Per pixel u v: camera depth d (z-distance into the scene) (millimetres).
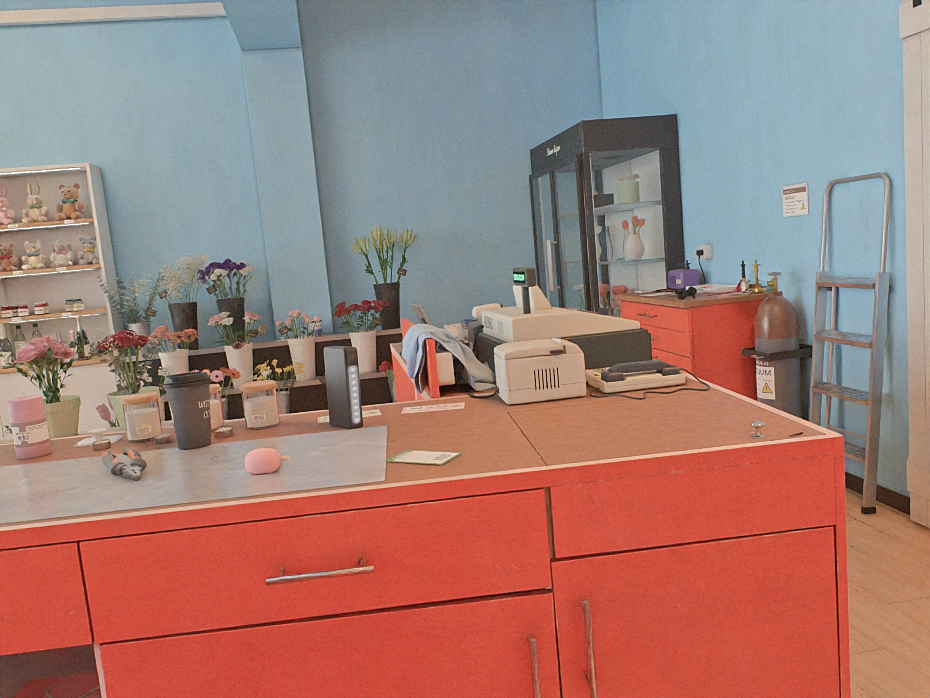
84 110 5611
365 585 1262
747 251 4298
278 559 1244
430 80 5982
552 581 1292
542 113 6151
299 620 1268
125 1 5574
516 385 1783
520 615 1291
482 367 2123
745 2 4050
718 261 4632
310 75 5836
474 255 6190
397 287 5794
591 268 4969
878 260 3278
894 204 3151
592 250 4956
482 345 2328
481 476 1256
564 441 1428
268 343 5641
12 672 1699
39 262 5525
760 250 4167
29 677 1671
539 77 6115
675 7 4816
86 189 5663
